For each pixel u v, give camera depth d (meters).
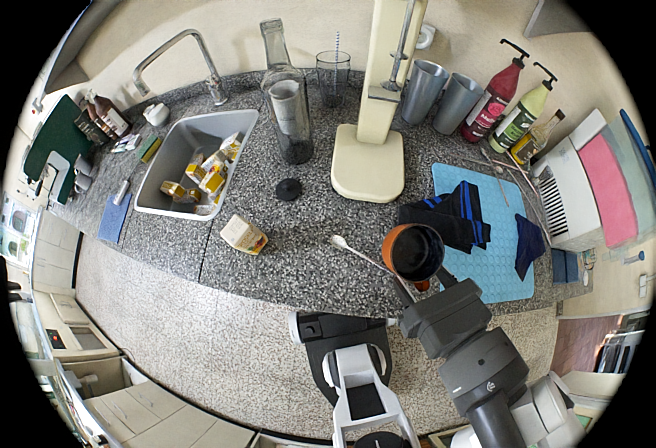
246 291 0.337
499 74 0.245
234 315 1.135
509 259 0.345
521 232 0.344
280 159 0.424
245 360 1.041
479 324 0.153
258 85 0.522
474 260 0.347
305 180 0.406
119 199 0.390
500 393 0.078
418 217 0.356
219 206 0.389
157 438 0.319
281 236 0.370
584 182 0.250
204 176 0.537
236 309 1.148
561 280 0.394
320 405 0.949
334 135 0.445
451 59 0.341
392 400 0.321
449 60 0.346
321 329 0.948
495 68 0.300
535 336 0.984
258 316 1.139
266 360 1.048
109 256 1.226
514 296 0.317
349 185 0.364
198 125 0.528
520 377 0.082
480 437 0.058
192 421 0.637
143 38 0.218
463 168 0.422
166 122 0.499
